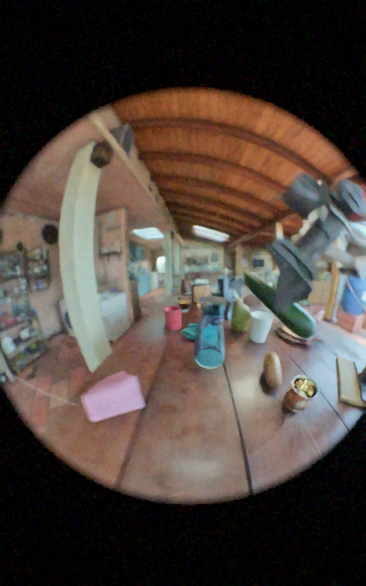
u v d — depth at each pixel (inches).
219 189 72.85
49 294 57.48
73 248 22.67
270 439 4.41
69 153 13.64
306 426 4.12
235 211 98.09
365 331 42.08
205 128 24.64
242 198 73.55
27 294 38.95
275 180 46.76
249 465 2.98
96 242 71.82
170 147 42.50
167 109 16.51
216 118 19.92
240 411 7.41
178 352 15.90
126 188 46.87
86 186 20.67
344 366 7.27
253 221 112.04
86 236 26.18
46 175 15.90
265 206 73.30
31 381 21.10
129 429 5.73
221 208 99.88
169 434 5.83
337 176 17.45
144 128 25.12
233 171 49.25
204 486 2.02
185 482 2.34
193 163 50.40
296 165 26.45
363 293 41.14
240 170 47.95
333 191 3.33
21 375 19.78
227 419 6.90
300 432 3.91
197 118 21.39
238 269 185.90
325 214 4.02
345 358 8.25
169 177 71.81
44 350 40.47
